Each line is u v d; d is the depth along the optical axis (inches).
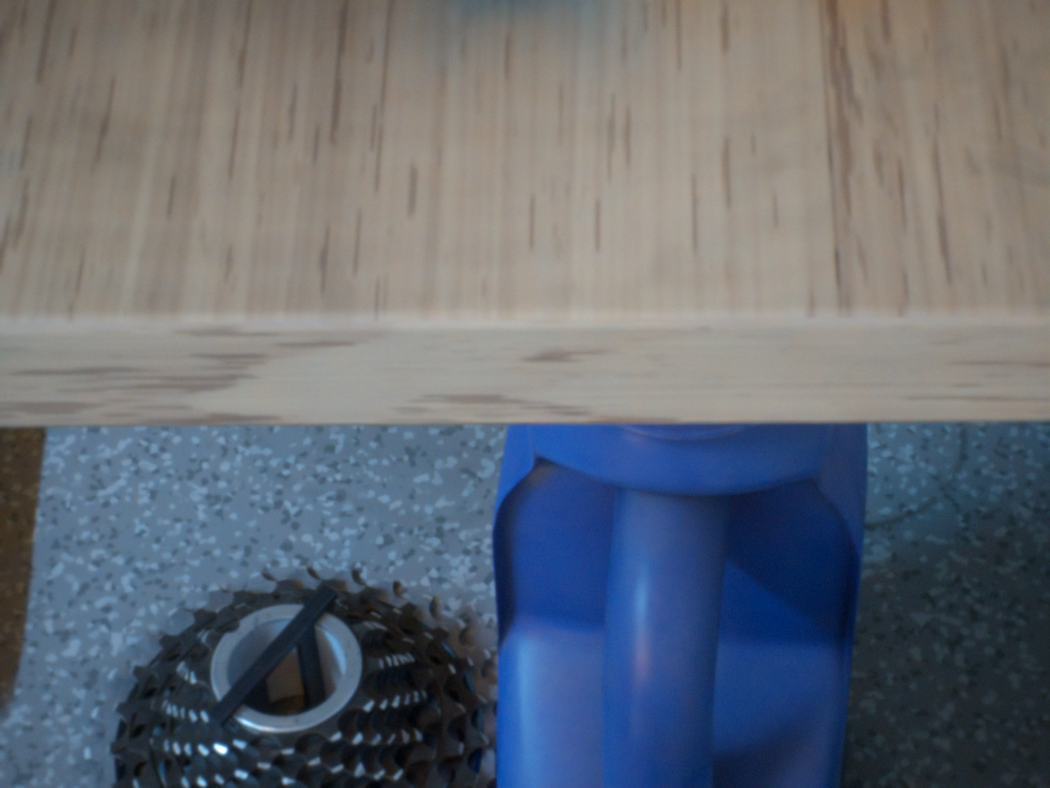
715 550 22.74
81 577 31.58
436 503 32.06
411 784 29.57
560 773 25.03
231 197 11.88
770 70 12.24
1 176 12.00
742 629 24.98
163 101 12.24
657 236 11.67
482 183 11.88
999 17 12.40
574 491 23.80
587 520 24.04
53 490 32.35
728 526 23.03
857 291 11.45
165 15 12.57
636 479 22.41
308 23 12.51
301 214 11.81
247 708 28.67
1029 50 12.26
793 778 24.91
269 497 32.19
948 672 30.44
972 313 11.38
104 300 11.55
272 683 30.17
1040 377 11.62
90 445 32.74
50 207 11.88
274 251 11.68
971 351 11.50
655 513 22.66
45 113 12.22
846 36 12.35
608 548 24.29
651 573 22.50
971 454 32.25
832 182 11.82
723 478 22.34
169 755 29.52
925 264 11.53
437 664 30.60
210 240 11.73
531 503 24.04
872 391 11.71
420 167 11.95
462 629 30.90
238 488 32.28
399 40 12.43
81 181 11.96
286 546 31.76
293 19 12.53
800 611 24.71
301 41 12.44
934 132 11.98
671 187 11.83
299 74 12.32
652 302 11.45
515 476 23.75
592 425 22.40
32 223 11.82
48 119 12.20
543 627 25.34
